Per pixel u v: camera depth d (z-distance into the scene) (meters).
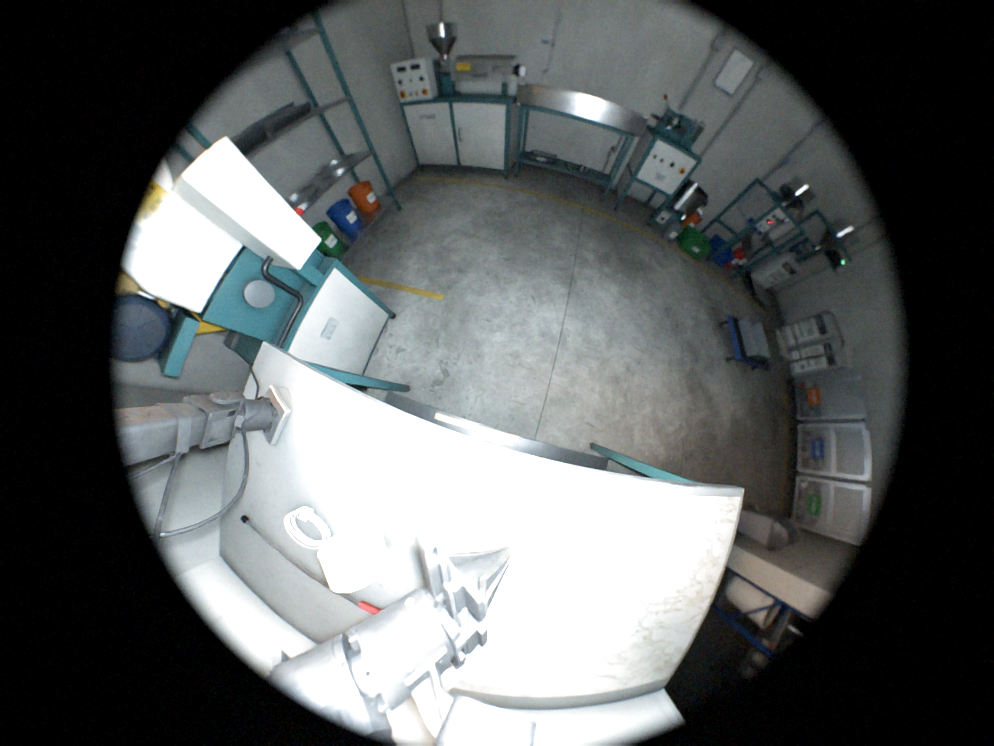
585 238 1.442
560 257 1.353
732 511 0.227
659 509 0.234
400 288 1.204
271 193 0.221
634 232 1.545
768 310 1.544
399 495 0.226
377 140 1.066
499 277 1.265
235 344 0.456
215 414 0.109
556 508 0.234
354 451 0.236
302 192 0.721
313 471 0.218
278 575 0.142
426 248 1.313
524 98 0.921
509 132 1.169
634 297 1.307
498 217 1.446
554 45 0.595
